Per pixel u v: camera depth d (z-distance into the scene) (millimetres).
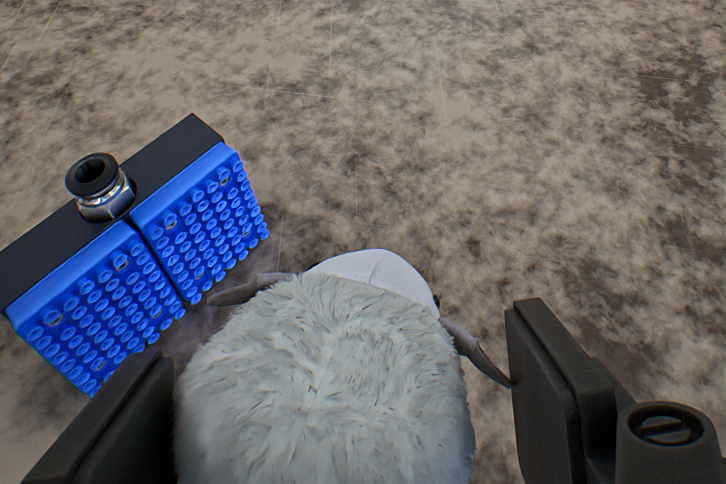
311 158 262
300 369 102
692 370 198
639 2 333
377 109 281
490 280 221
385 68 300
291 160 261
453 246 231
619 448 77
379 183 252
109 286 181
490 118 276
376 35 317
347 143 267
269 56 307
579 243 231
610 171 254
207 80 296
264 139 270
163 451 106
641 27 318
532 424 106
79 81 297
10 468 182
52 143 270
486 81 292
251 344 107
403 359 108
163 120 278
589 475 84
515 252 229
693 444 76
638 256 227
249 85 293
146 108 284
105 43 317
